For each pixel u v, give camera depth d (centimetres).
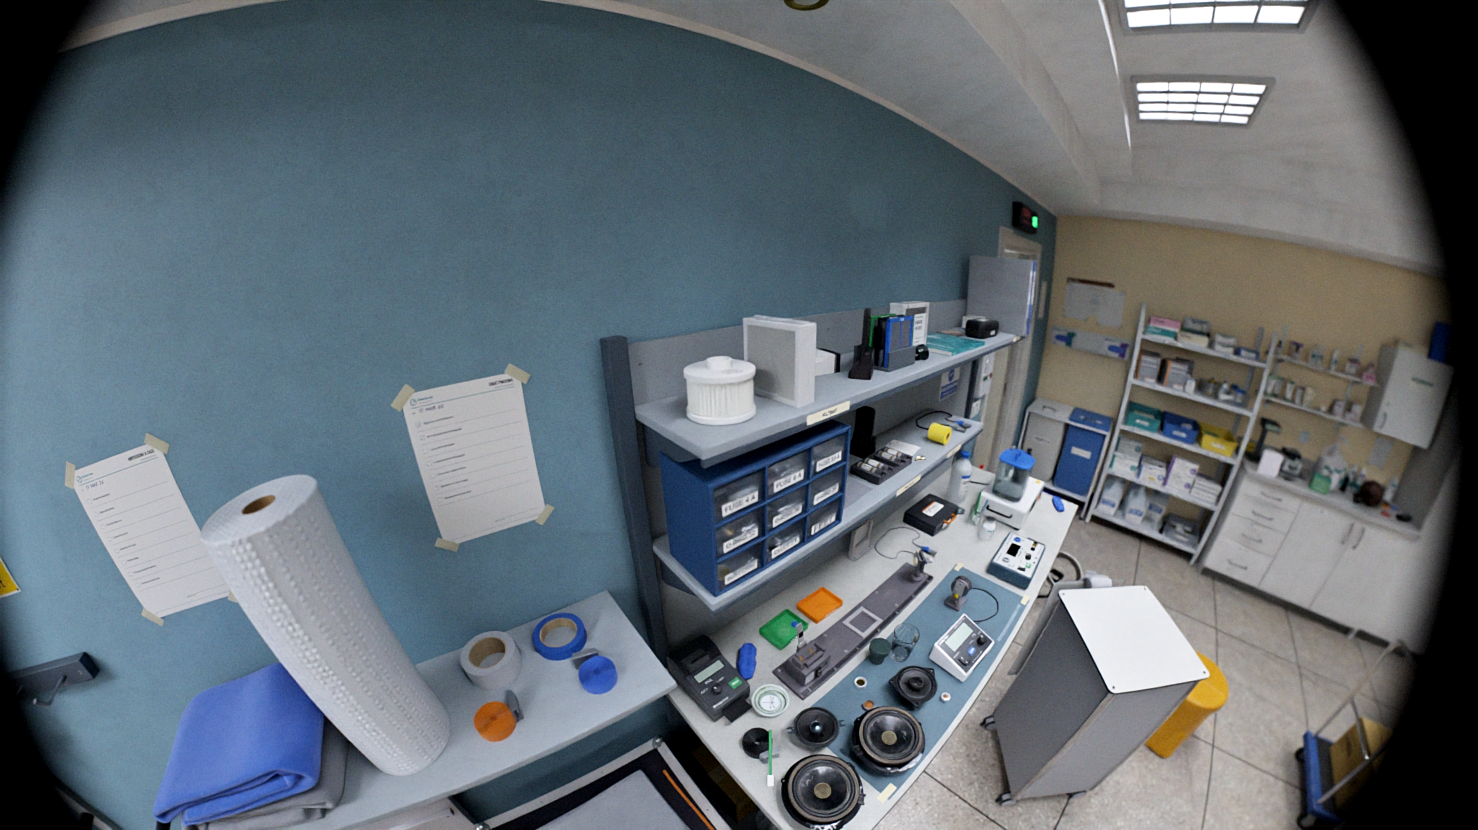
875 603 119.9
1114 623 94.1
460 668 68.0
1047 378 311.1
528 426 72.0
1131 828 75.6
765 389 81.4
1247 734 79.3
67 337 19.3
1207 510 203.6
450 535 67.4
